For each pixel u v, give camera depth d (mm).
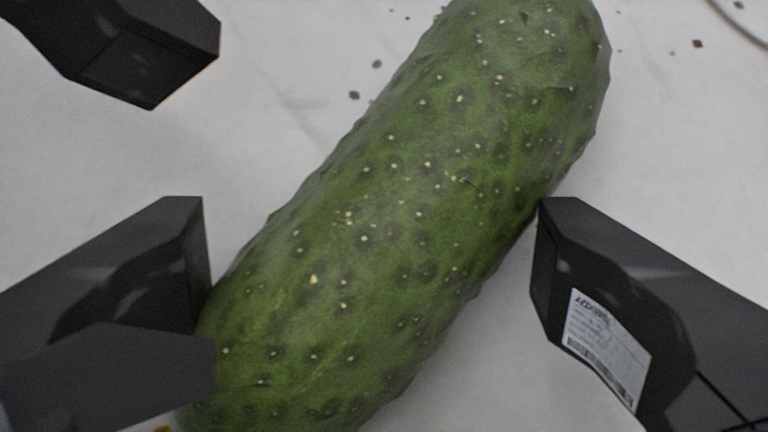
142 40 116
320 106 190
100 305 110
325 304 127
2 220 186
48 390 80
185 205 140
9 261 182
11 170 190
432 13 197
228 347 127
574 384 165
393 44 194
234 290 136
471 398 166
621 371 121
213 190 185
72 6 112
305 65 194
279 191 184
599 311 126
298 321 127
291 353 126
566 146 148
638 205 177
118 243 122
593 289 127
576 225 135
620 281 120
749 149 180
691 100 185
